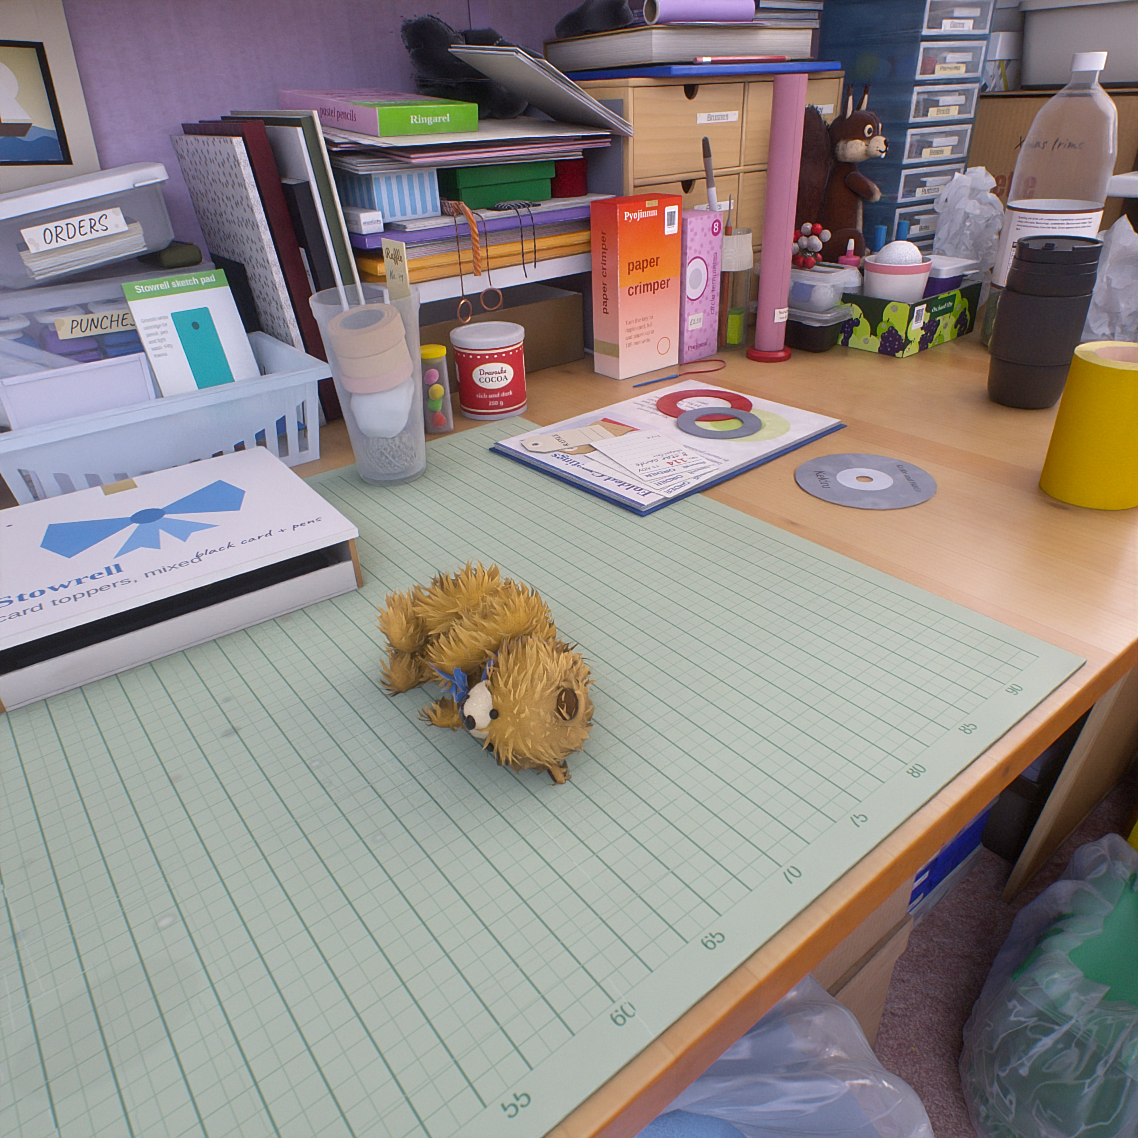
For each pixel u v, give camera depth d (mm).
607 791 417
